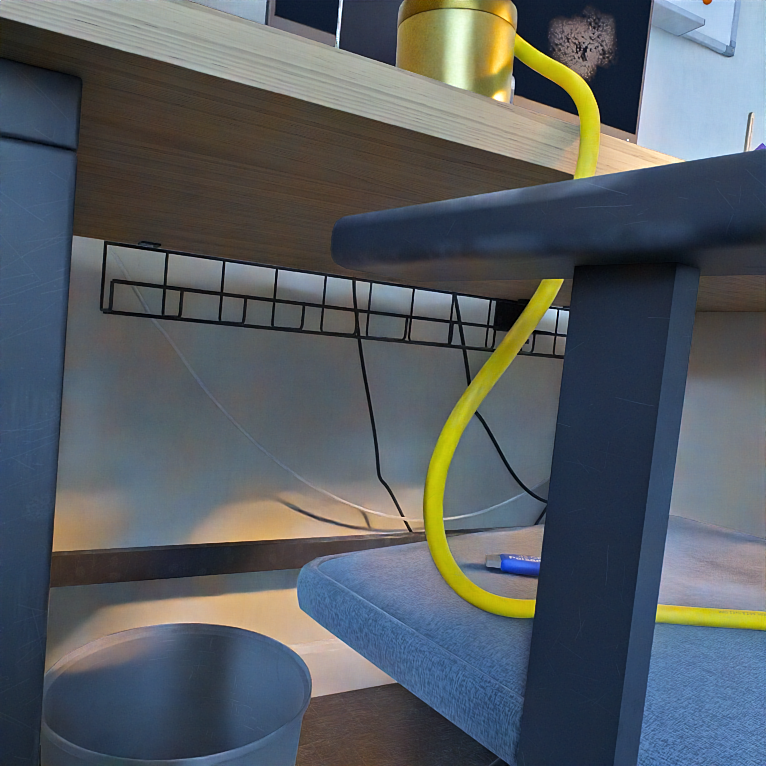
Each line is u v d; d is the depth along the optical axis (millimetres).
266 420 1066
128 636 725
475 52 361
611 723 206
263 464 1072
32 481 280
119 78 272
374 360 1145
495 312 1160
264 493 1078
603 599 209
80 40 238
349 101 286
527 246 211
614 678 205
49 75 268
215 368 1020
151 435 986
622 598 204
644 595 204
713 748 266
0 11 225
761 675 321
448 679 330
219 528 1049
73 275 916
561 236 200
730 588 467
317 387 1101
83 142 379
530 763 230
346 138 323
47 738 554
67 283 279
